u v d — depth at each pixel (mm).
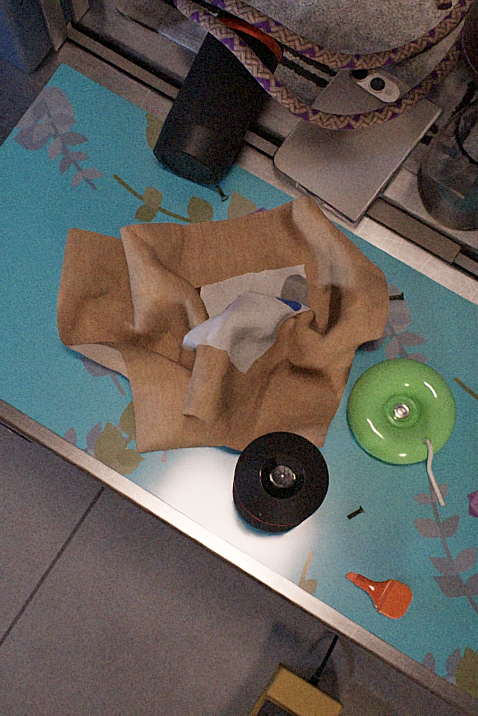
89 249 843
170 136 819
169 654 1566
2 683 1557
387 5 901
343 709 1552
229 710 1551
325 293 822
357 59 856
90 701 1552
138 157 873
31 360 837
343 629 799
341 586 802
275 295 837
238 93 824
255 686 1558
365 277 794
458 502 815
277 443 700
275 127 883
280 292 836
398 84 875
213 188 867
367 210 855
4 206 863
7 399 830
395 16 899
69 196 865
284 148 863
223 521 812
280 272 840
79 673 1560
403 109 860
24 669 1561
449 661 791
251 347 791
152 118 880
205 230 856
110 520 1607
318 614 801
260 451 699
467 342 842
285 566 805
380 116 856
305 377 829
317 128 867
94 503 1612
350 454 823
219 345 751
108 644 1569
